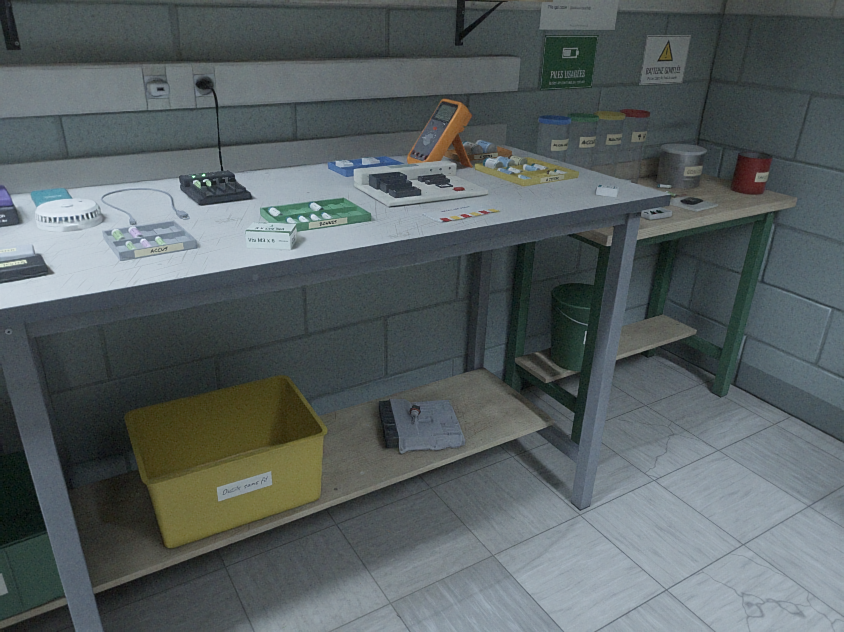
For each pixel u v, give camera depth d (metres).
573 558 1.706
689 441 2.179
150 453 1.622
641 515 1.857
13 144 1.338
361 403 1.989
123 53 1.377
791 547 1.761
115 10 1.341
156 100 1.392
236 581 1.611
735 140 2.302
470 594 1.594
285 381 1.726
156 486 1.355
